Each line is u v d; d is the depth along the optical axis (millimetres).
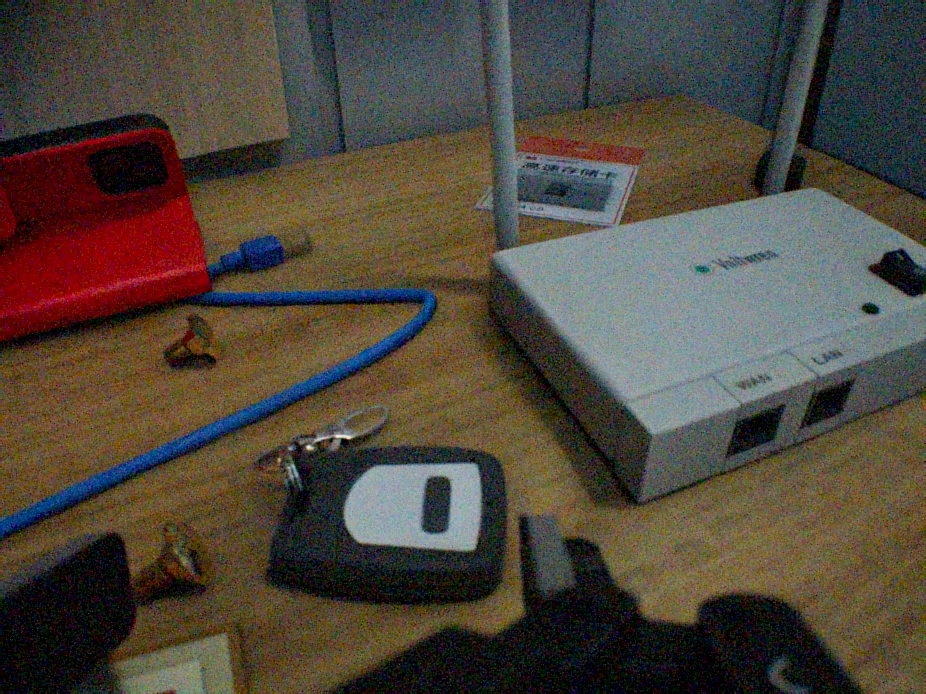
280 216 357
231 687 151
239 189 388
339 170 405
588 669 73
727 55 527
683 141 437
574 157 412
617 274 244
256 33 354
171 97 353
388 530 177
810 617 166
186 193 287
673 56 505
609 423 200
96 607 120
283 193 381
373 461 195
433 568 166
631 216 349
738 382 195
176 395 241
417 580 167
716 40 514
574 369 214
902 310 225
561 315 224
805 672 65
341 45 396
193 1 332
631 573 179
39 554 185
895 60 444
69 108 332
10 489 205
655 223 276
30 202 257
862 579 174
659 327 218
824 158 415
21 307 257
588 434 222
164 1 325
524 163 405
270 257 310
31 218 264
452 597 175
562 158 410
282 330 273
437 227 342
